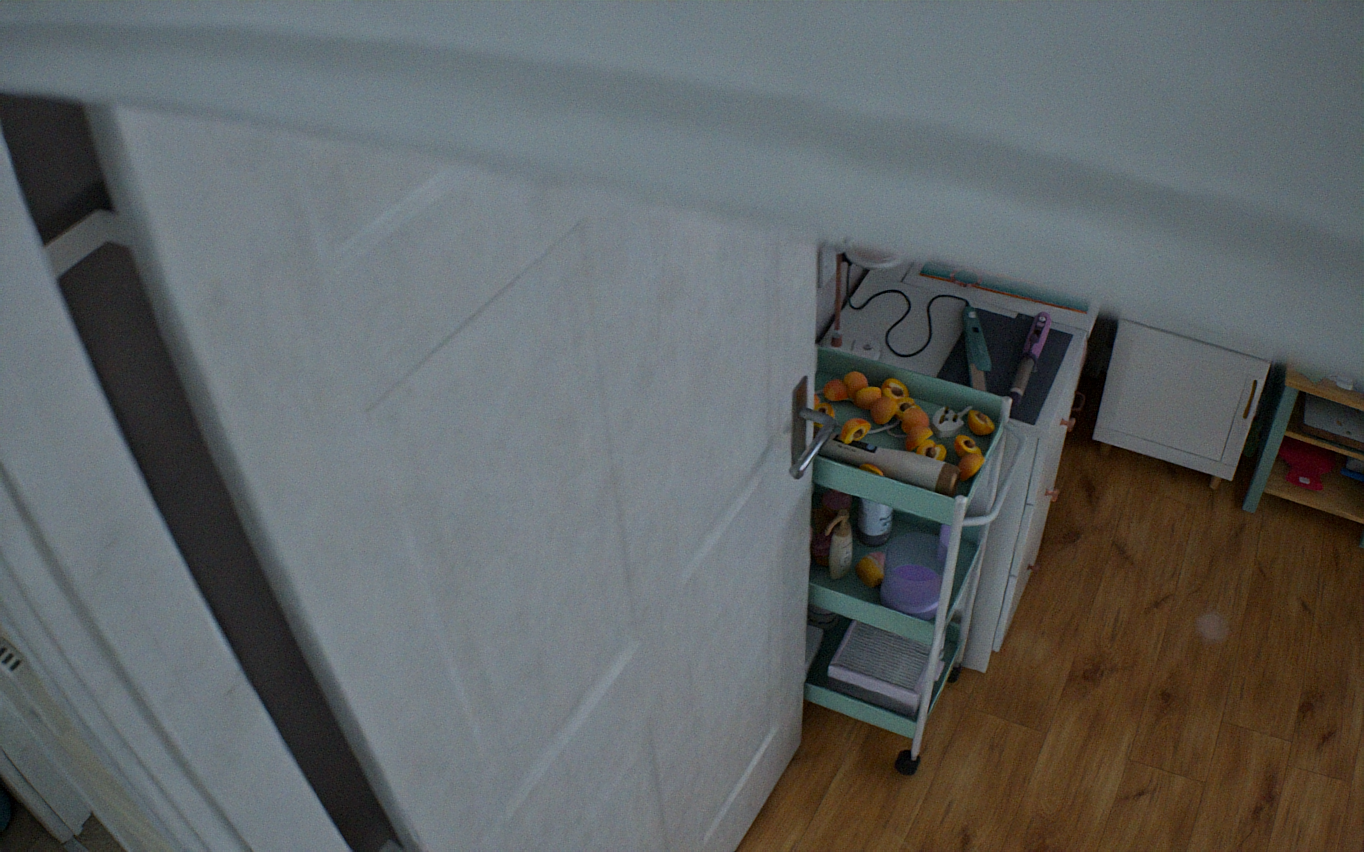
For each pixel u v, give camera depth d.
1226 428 2.627
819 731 2.379
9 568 0.588
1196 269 0.119
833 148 0.137
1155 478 2.865
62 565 0.615
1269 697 2.289
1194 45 0.102
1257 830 2.033
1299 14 0.092
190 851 0.804
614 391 1.148
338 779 1.172
